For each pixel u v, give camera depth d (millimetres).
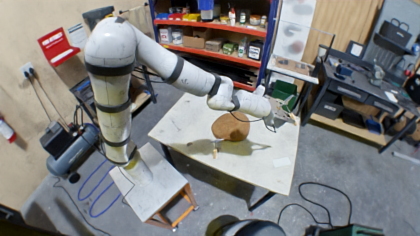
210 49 2269
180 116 1086
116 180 714
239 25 1887
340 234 640
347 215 1045
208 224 1188
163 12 2535
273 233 458
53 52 1211
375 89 1188
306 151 1665
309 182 1373
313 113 1870
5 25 650
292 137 926
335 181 1341
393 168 1251
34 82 1106
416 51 889
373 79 1227
